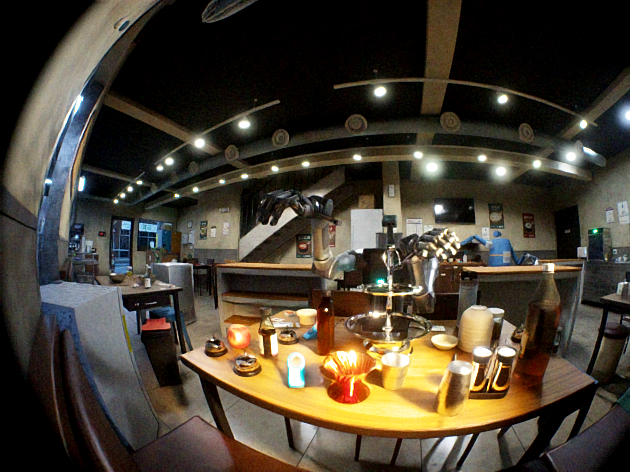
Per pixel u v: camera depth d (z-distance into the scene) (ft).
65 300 0.603
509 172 10.147
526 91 3.464
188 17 1.540
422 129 6.472
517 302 4.657
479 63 3.301
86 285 1.290
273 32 2.984
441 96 5.091
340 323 2.951
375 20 2.727
